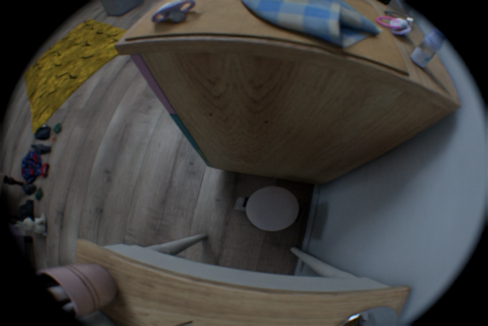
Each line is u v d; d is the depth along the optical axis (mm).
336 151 477
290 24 183
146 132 1102
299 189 1011
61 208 976
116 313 198
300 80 254
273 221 712
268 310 208
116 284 214
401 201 343
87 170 1044
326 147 465
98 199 997
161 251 399
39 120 1157
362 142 398
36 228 826
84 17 1703
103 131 1112
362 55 186
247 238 950
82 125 1130
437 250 199
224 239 949
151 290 215
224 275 298
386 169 429
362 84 229
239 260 919
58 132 1125
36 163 1011
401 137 333
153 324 197
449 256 168
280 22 186
